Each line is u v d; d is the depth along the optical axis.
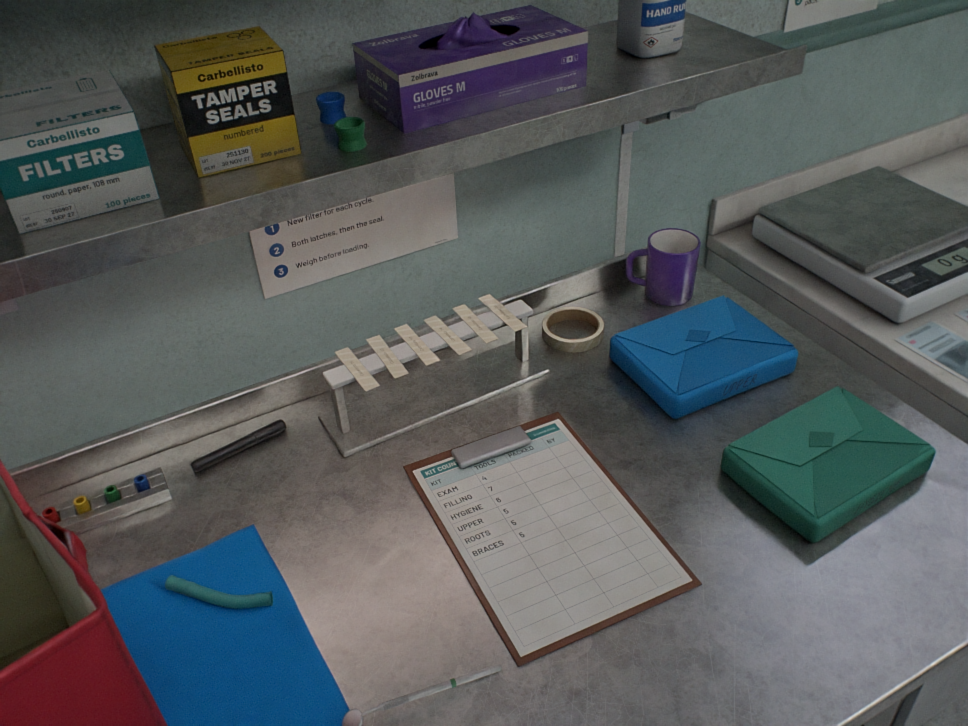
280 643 0.924
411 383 1.242
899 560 0.975
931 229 1.431
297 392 1.228
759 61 1.068
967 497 1.043
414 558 1.006
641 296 1.403
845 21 1.472
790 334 1.308
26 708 0.608
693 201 1.531
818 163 1.634
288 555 1.017
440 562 1.000
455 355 1.302
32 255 0.765
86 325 1.104
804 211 1.495
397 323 1.349
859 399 1.125
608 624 0.922
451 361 1.291
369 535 1.036
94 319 1.105
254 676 0.894
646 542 1.005
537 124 0.955
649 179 1.451
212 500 1.091
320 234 1.195
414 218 1.257
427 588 0.972
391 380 1.262
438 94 0.958
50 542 0.678
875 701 0.845
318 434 1.178
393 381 1.260
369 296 1.296
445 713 0.854
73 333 1.101
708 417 1.172
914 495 1.049
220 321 1.195
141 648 0.924
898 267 1.374
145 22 0.956
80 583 0.647
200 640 0.931
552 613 0.935
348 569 0.997
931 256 1.395
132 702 0.677
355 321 1.307
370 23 1.080
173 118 0.939
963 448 1.107
